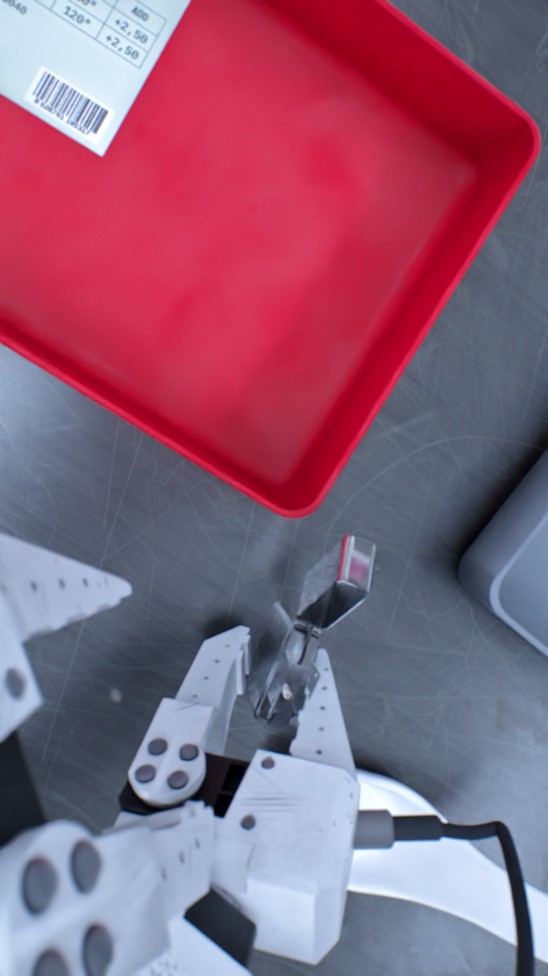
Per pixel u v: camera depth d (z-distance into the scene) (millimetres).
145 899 104
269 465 291
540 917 280
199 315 282
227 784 219
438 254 288
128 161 273
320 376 292
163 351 281
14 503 280
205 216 279
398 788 299
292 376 290
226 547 295
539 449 315
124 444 285
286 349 289
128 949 96
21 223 268
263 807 202
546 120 303
